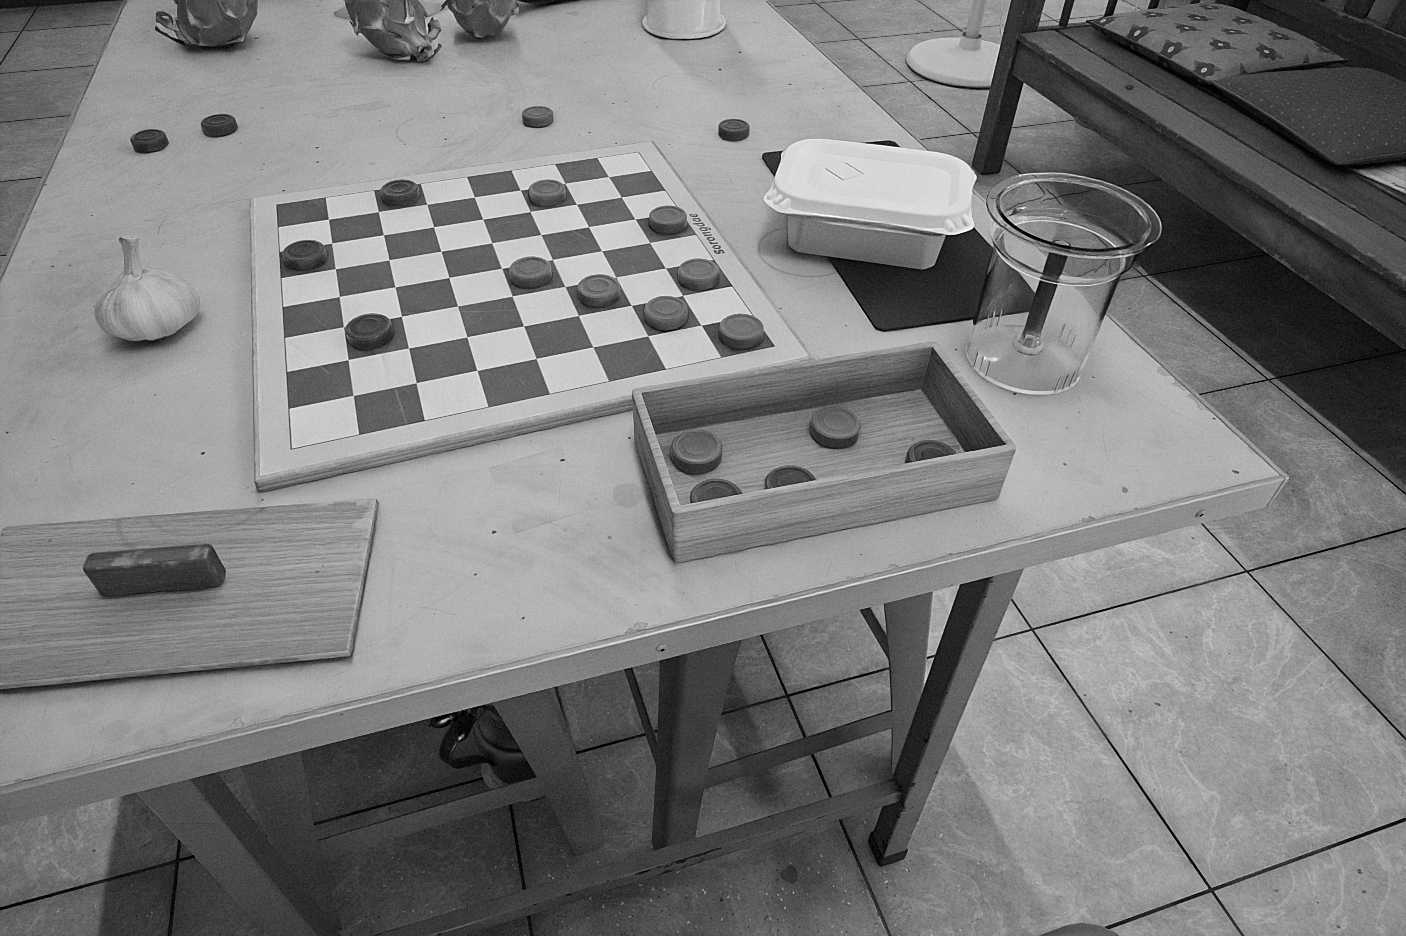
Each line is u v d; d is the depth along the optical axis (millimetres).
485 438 556
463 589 477
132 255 592
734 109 928
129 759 405
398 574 484
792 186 694
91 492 523
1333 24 2075
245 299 667
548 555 495
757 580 485
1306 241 1565
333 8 1128
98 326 640
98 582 448
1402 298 1425
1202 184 1754
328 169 817
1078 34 2176
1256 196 1643
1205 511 546
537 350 611
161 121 884
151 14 1102
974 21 2886
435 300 652
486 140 866
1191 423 584
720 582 483
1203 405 597
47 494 521
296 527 493
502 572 486
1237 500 548
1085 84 2007
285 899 723
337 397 572
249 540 486
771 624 486
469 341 617
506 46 1045
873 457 548
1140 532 539
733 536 489
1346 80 1831
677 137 878
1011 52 2213
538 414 564
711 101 941
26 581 464
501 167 804
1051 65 2101
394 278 672
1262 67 1946
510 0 1017
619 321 637
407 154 842
